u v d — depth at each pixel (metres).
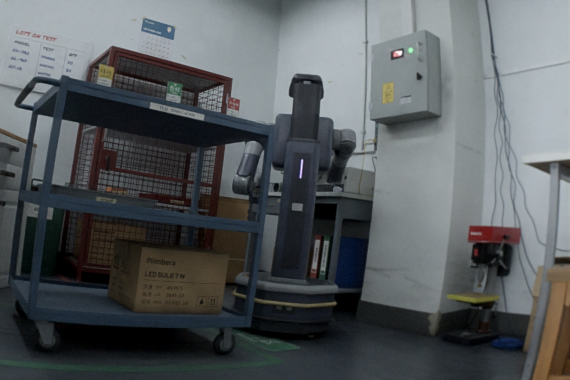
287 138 2.196
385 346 1.850
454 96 2.245
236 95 4.239
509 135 2.179
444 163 2.238
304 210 2.102
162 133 2.010
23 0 3.475
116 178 3.681
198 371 1.413
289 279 2.053
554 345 0.641
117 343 1.632
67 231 3.419
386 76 2.545
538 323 0.945
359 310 2.528
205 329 2.049
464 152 2.241
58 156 3.498
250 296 1.671
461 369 1.403
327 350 1.787
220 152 3.460
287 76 4.304
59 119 1.435
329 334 2.104
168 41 3.992
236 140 1.950
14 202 2.351
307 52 4.096
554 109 1.962
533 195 2.011
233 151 4.168
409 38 2.420
